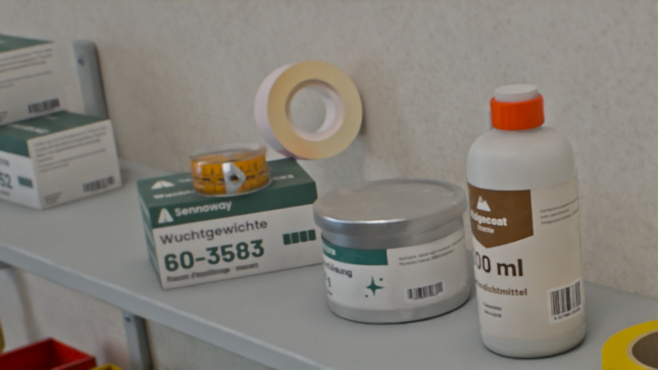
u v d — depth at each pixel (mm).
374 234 1051
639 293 1122
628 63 1059
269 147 1425
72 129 1442
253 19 1379
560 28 1097
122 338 1780
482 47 1164
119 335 1783
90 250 1305
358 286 1074
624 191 1101
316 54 1325
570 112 1116
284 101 1257
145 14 1514
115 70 1594
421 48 1218
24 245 1334
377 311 1077
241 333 1088
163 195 1193
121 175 1539
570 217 973
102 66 1612
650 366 954
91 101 1624
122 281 1219
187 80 1495
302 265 1217
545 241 966
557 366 985
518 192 953
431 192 1112
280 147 1268
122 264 1261
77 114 1501
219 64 1443
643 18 1036
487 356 1010
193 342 1655
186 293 1179
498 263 976
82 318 1843
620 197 1105
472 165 967
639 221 1099
